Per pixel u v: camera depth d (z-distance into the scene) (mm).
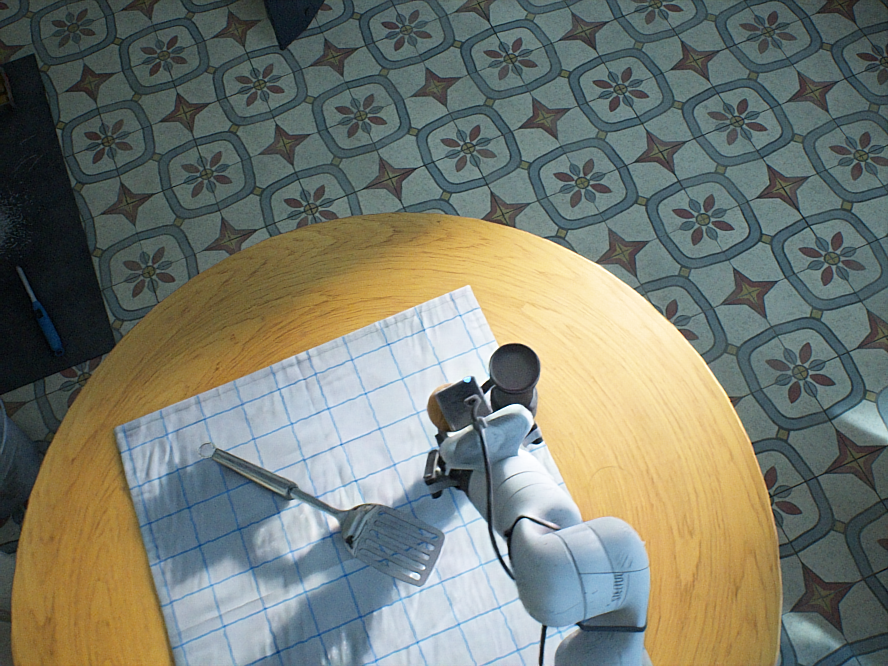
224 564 1082
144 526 1109
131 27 2428
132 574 1087
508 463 846
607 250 2042
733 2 2300
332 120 2250
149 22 2430
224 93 2312
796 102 2163
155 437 1154
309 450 1131
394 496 1099
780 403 1866
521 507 778
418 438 1126
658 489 1078
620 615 720
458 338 1177
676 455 1093
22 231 2183
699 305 1969
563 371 1148
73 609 1075
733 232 2035
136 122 2296
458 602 1043
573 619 699
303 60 2335
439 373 1160
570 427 1118
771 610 1013
